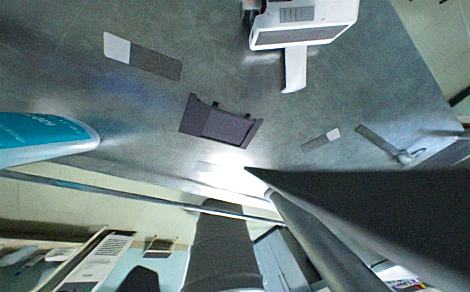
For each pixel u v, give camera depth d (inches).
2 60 3.91
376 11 4.52
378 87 6.05
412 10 29.42
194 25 4.08
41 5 3.46
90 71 4.33
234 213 7.49
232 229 37.40
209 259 29.05
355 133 7.36
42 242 41.93
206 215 43.71
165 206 53.68
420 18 30.46
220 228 37.20
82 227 53.59
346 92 5.97
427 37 32.87
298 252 60.03
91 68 4.29
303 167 8.28
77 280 39.10
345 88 5.86
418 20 30.62
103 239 53.57
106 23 3.80
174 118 5.53
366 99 6.30
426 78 6.14
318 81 5.53
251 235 78.59
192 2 3.81
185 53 4.42
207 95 5.22
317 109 6.23
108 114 5.10
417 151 8.92
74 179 40.90
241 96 5.42
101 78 4.47
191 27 4.09
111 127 5.37
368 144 7.98
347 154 8.20
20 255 43.76
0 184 38.37
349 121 6.86
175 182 7.48
